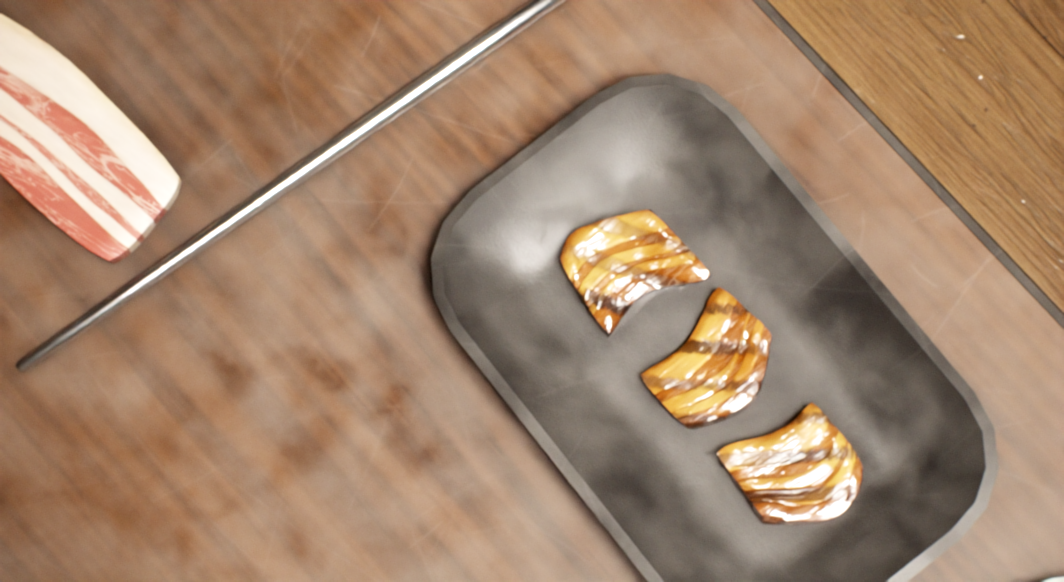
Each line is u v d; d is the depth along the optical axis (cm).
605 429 96.4
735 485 96.1
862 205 98.1
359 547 97.4
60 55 101.3
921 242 97.7
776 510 94.9
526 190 97.7
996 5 173.6
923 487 95.0
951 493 94.2
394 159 100.1
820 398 96.4
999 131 172.0
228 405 98.9
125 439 99.0
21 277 100.6
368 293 99.2
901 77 173.3
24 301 100.4
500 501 97.2
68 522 98.6
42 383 99.7
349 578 97.2
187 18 102.0
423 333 98.7
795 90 99.2
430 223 99.5
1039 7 173.4
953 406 94.5
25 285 100.5
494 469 97.5
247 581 97.5
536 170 97.6
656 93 97.7
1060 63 172.5
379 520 97.5
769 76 99.4
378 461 97.9
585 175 98.1
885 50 173.7
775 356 96.8
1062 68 172.4
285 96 101.0
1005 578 95.0
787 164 98.7
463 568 96.9
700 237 97.9
